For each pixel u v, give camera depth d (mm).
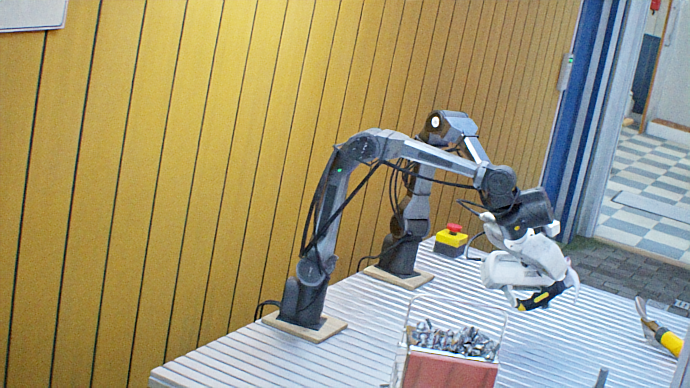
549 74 5350
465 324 2620
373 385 2193
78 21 2097
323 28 3045
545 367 2445
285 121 3002
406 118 3796
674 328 2868
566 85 5586
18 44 1958
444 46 3932
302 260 2342
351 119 3387
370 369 2259
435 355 1952
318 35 3030
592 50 6591
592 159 6782
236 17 2618
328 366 2233
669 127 11603
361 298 2647
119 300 2509
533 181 5644
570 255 6638
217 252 2867
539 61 5117
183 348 2845
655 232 7597
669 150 10994
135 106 2353
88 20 2124
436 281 2872
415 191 2766
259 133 2890
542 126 5498
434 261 3030
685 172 10019
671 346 2648
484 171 2217
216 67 2604
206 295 2881
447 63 4007
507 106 4846
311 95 3098
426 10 3681
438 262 3038
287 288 2377
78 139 2206
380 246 3922
